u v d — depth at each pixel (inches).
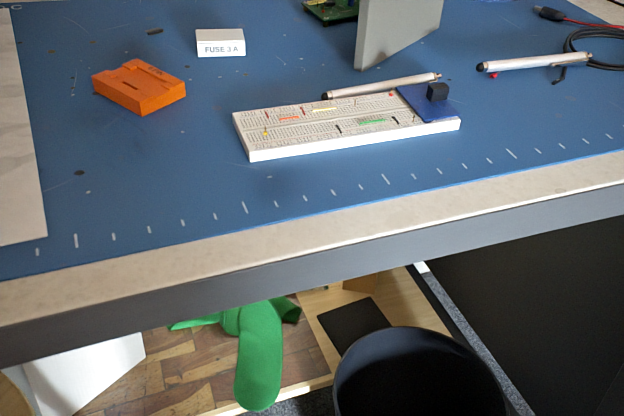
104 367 42.20
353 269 15.01
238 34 21.55
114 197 15.30
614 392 32.90
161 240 14.15
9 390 23.82
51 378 38.68
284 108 18.32
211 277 13.47
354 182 16.16
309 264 14.32
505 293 42.82
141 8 24.26
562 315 37.74
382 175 16.42
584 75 21.20
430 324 48.80
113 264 13.62
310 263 14.31
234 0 25.38
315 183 16.06
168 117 18.28
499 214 15.68
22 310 12.58
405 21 21.68
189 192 15.56
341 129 17.54
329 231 14.73
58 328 12.79
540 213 16.26
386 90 19.84
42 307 12.65
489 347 46.27
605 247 33.39
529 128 18.52
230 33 21.58
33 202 14.96
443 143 17.76
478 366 41.24
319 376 44.62
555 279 37.62
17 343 12.65
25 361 13.03
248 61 21.31
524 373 42.77
